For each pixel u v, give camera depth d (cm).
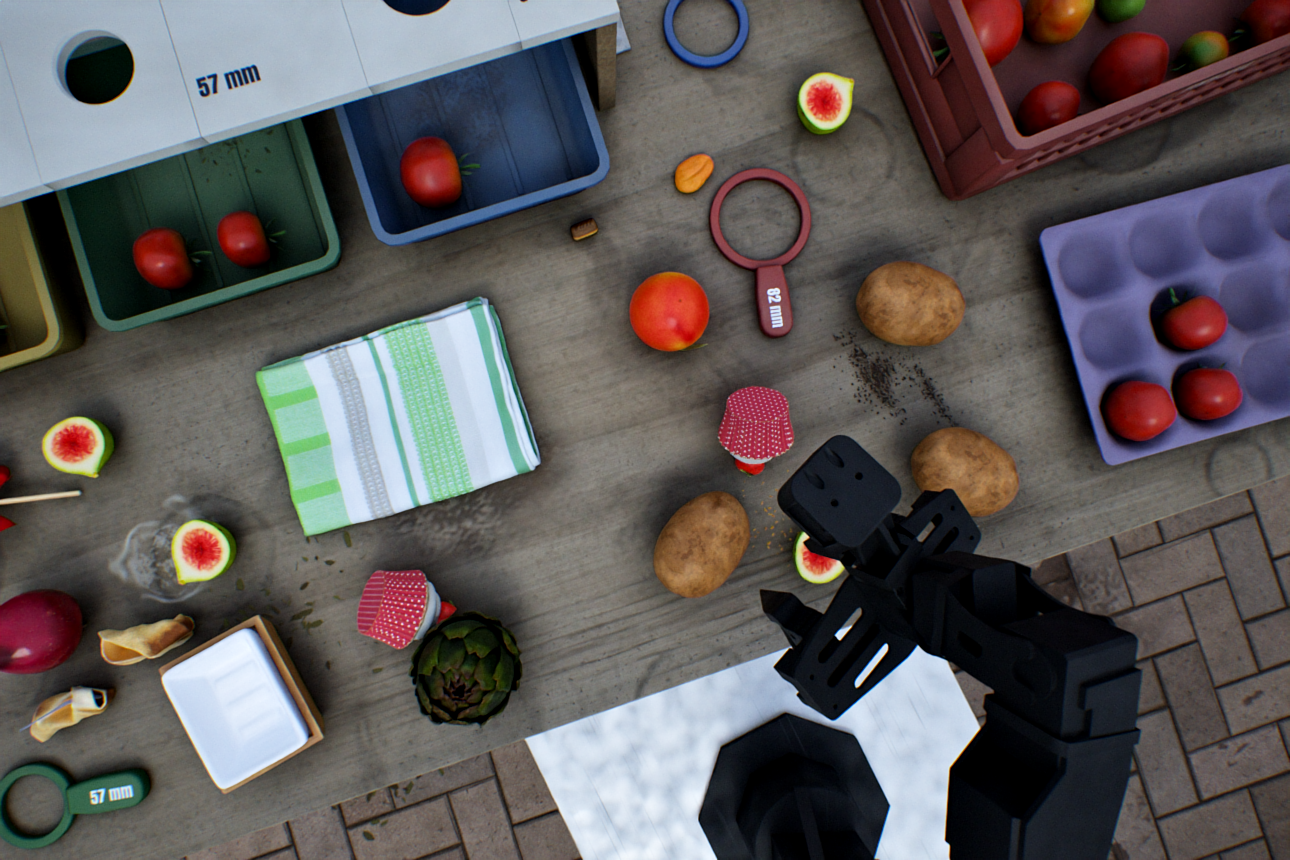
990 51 62.8
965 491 61.3
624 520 66.2
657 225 67.5
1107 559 151.1
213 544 62.0
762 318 66.1
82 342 64.7
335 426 64.4
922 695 80.2
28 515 64.5
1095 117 56.8
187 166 66.0
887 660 39.9
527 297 66.8
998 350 68.1
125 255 64.1
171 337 65.6
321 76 51.9
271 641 61.1
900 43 65.6
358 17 52.2
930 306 61.6
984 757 32.2
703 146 67.9
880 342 67.7
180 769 64.0
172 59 51.6
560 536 66.0
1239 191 66.7
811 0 68.9
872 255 68.0
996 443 67.7
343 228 66.5
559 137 67.2
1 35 51.3
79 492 64.1
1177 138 69.5
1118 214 65.9
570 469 66.2
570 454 66.3
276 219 66.1
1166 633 150.7
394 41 52.2
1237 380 65.9
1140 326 66.3
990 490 61.3
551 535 65.9
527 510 66.0
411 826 144.1
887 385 67.5
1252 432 68.5
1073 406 68.1
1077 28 64.7
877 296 61.8
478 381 64.5
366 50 52.1
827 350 67.5
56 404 65.0
